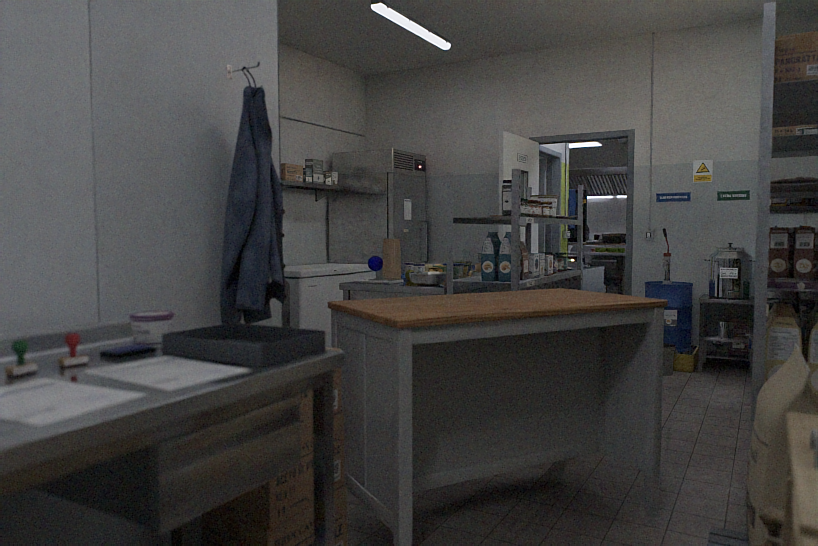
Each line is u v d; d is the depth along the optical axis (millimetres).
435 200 7007
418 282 3583
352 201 6586
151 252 1889
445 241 6975
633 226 5999
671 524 2562
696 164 5702
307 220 6514
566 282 4708
